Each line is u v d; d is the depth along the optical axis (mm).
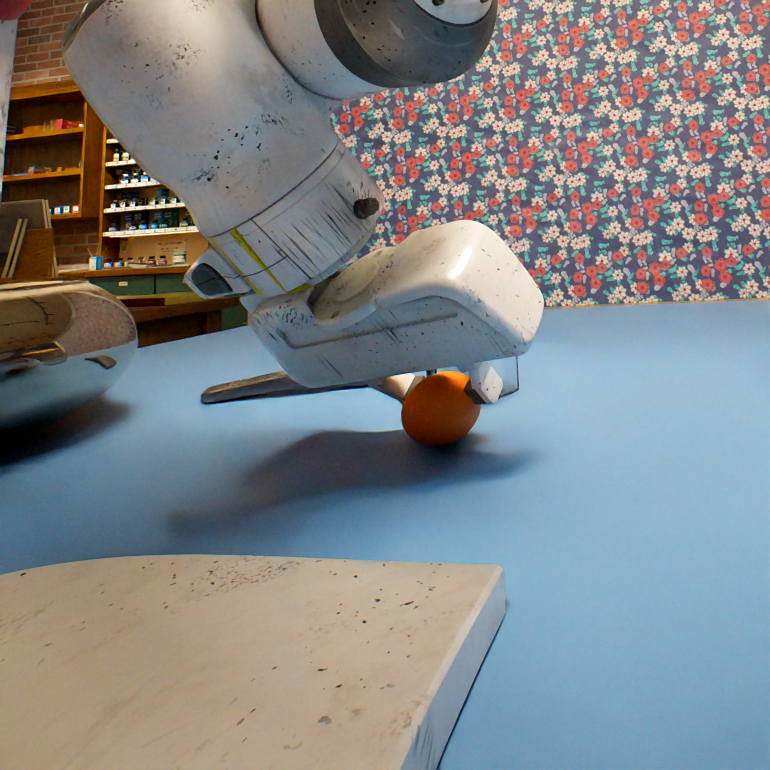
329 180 359
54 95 4455
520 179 1243
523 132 1256
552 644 208
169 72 312
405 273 368
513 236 1228
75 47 306
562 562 263
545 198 1228
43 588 242
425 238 393
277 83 350
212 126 322
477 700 185
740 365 618
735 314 972
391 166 1293
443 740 168
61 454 458
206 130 321
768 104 1183
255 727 161
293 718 162
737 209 1164
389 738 152
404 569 228
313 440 459
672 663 195
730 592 232
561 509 317
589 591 240
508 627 219
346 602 208
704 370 606
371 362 421
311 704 165
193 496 358
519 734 173
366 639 187
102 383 507
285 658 182
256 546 292
